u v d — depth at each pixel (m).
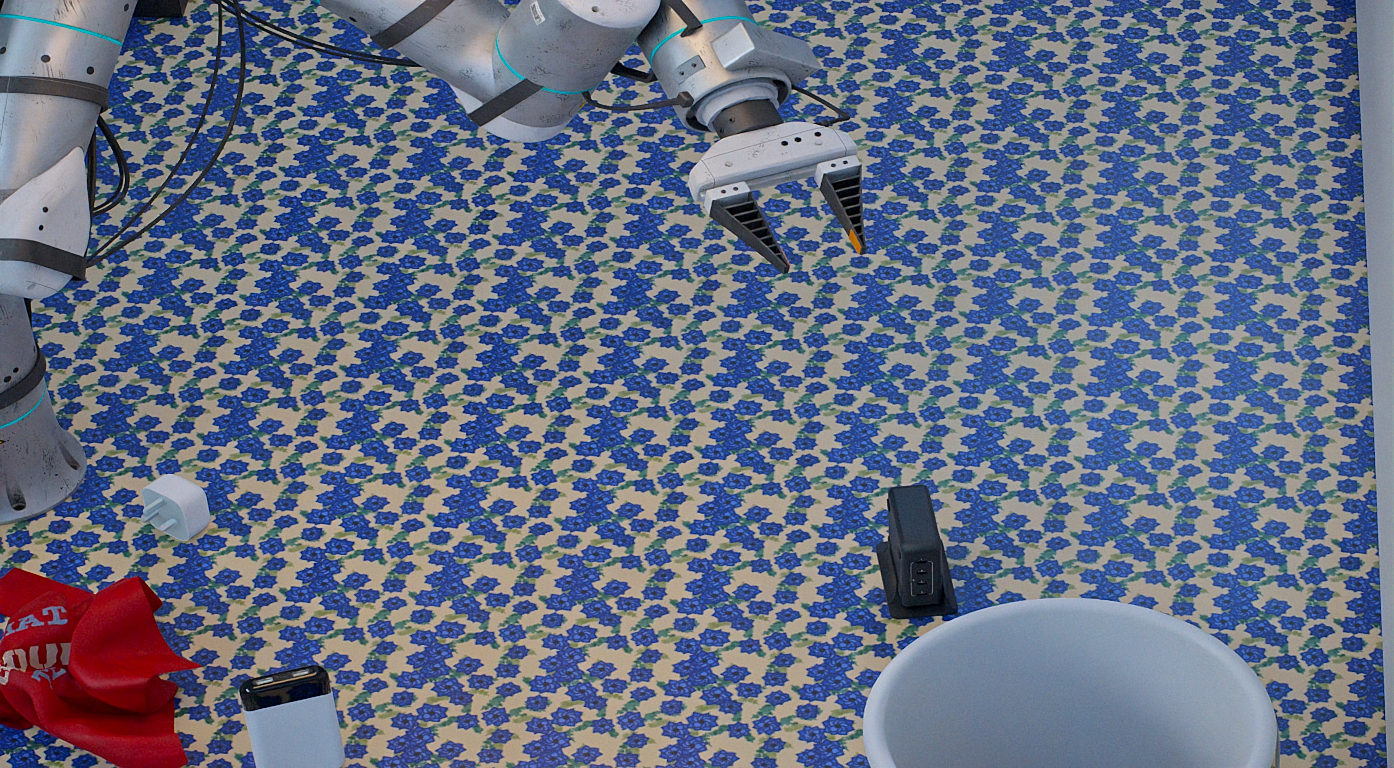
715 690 3.423
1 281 3.352
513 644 3.474
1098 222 3.913
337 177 4.005
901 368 3.749
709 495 3.618
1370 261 3.801
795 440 3.673
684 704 3.411
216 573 3.555
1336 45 4.134
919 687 3.100
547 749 3.373
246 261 3.903
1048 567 3.531
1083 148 4.008
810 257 3.883
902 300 3.828
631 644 3.470
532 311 3.830
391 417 3.714
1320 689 3.403
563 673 3.444
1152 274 3.848
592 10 3.365
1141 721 3.183
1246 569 3.522
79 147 3.387
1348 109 4.047
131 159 4.038
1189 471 3.625
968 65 4.124
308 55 4.171
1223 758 3.115
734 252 3.892
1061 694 3.184
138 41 4.200
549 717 3.403
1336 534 3.554
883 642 3.463
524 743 3.380
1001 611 3.115
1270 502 3.589
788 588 3.519
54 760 3.379
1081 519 3.579
